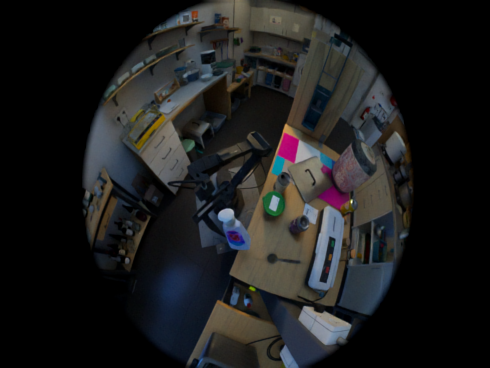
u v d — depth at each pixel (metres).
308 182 0.651
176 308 0.920
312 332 0.164
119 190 0.916
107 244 0.681
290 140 0.786
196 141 1.733
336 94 0.493
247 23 1.508
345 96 0.463
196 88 1.116
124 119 0.716
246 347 0.280
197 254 1.243
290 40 1.803
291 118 0.810
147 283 0.968
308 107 0.670
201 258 1.230
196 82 1.202
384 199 0.878
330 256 0.425
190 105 1.681
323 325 0.152
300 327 0.209
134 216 1.158
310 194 0.621
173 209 1.425
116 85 0.425
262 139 0.467
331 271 0.399
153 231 1.271
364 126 2.395
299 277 0.460
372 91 1.479
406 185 0.548
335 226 0.486
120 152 0.812
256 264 0.483
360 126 2.503
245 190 0.787
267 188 0.631
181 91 1.102
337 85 0.447
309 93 0.593
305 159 0.730
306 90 0.588
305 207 0.599
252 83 2.801
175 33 0.642
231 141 1.934
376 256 0.766
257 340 0.320
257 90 2.795
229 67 1.435
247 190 0.788
